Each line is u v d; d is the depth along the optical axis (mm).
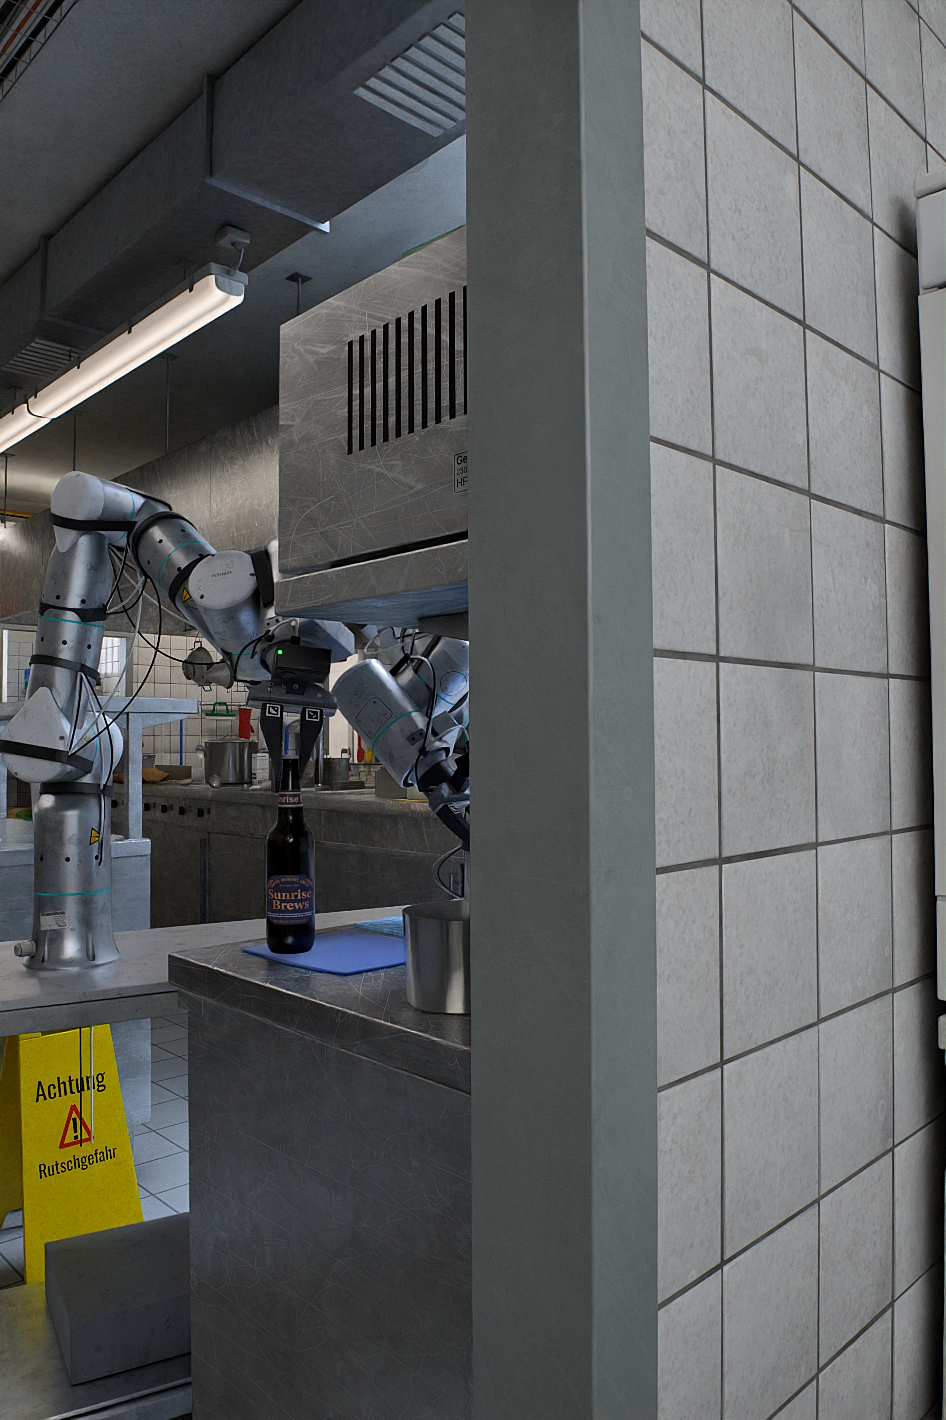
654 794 683
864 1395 899
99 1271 1680
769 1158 788
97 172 3341
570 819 649
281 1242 1040
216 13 2597
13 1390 1504
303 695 1277
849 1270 882
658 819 698
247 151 2704
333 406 1087
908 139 1059
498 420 705
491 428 710
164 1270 1687
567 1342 639
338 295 1086
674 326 732
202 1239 1160
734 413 785
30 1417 1442
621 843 656
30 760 1572
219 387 5445
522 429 688
